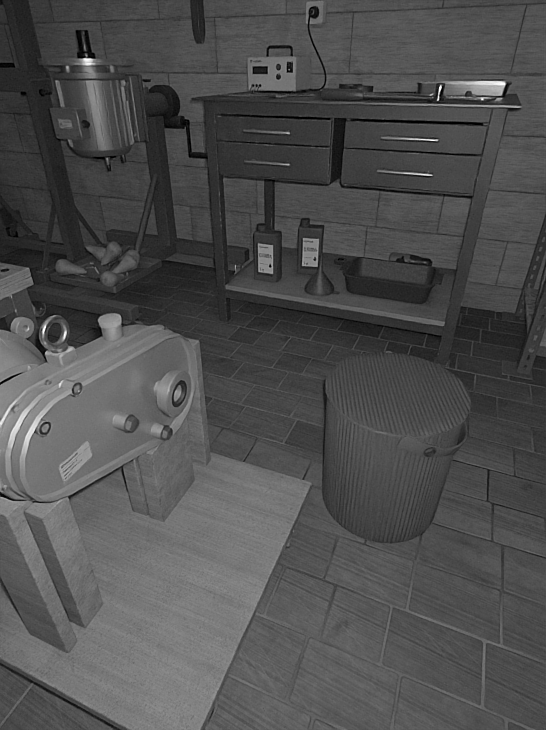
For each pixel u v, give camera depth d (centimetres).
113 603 85.4
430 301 181.7
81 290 193.9
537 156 180.3
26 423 60.1
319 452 136.9
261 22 193.6
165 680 74.8
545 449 138.1
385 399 101.8
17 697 84.3
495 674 87.3
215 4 196.9
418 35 175.9
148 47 216.3
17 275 90.0
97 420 74.4
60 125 173.0
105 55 226.0
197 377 100.5
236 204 238.1
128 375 79.5
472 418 149.9
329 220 223.7
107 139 180.0
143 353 78.5
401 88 186.2
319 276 185.6
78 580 76.8
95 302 186.5
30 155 272.9
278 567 105.7
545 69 167.0
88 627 81.8
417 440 91.2
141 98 189.7
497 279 208.1
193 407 105.6
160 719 70.4
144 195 256.5
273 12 190.3
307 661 89.1
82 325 204.2
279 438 142.1
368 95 142.4
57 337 195.3
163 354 88.3
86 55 171.8
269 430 145.1
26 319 76.0
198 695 73.0
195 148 231.6
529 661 89.2
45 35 232.8
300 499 105.6
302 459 134.5
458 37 171.8
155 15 208.2
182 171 240.7
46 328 67.0
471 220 147.3
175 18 205.8
